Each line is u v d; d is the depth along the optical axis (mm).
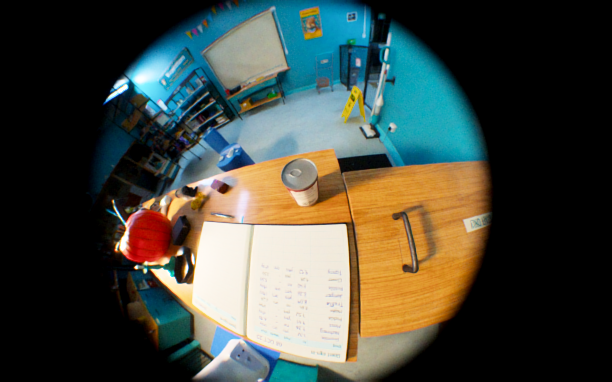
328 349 123
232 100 2376
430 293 110
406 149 875
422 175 206
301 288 195
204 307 223
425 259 142
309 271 206
